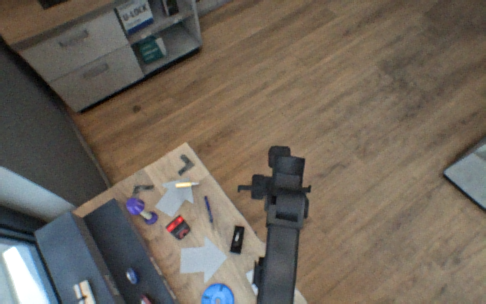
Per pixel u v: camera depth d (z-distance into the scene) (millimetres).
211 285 843
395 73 1991
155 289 784
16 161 753
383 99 1901
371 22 2204
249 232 911
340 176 1677
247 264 872
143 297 744
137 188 977
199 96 1942
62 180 986
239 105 1905
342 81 1971
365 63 2034
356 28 2181
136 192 972
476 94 1903
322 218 1575
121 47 1654
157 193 973
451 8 2243
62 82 1593
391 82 1959
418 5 2271
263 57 2078
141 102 1928
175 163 1019
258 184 693
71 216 803
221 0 2284
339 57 2063
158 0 1827
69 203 914
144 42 1816
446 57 2042
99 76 1703
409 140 1769
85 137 1821
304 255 1495
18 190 747
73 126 1751
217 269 867
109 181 1691
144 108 1907
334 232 1542
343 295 1414
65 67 1540
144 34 1705
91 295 709
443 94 1909
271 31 2186
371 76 1984
